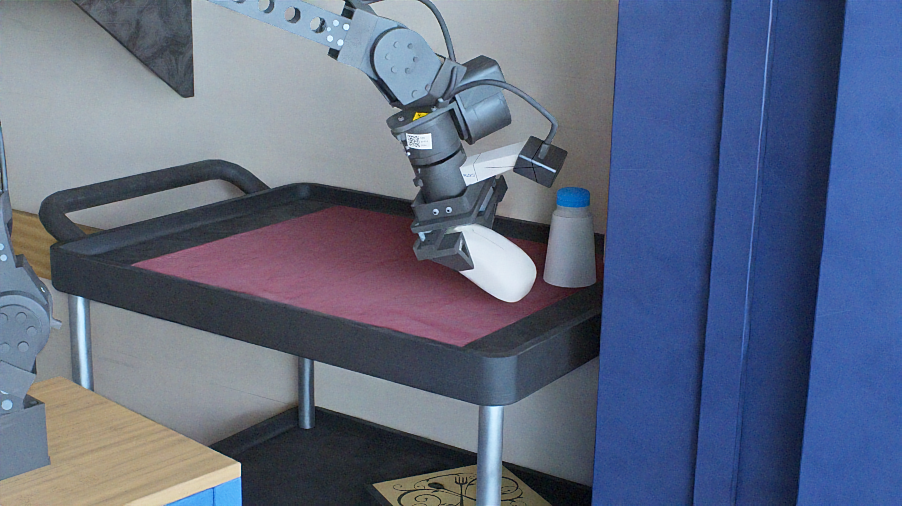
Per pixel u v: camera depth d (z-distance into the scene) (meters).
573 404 1.785
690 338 1.214
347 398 2.017
